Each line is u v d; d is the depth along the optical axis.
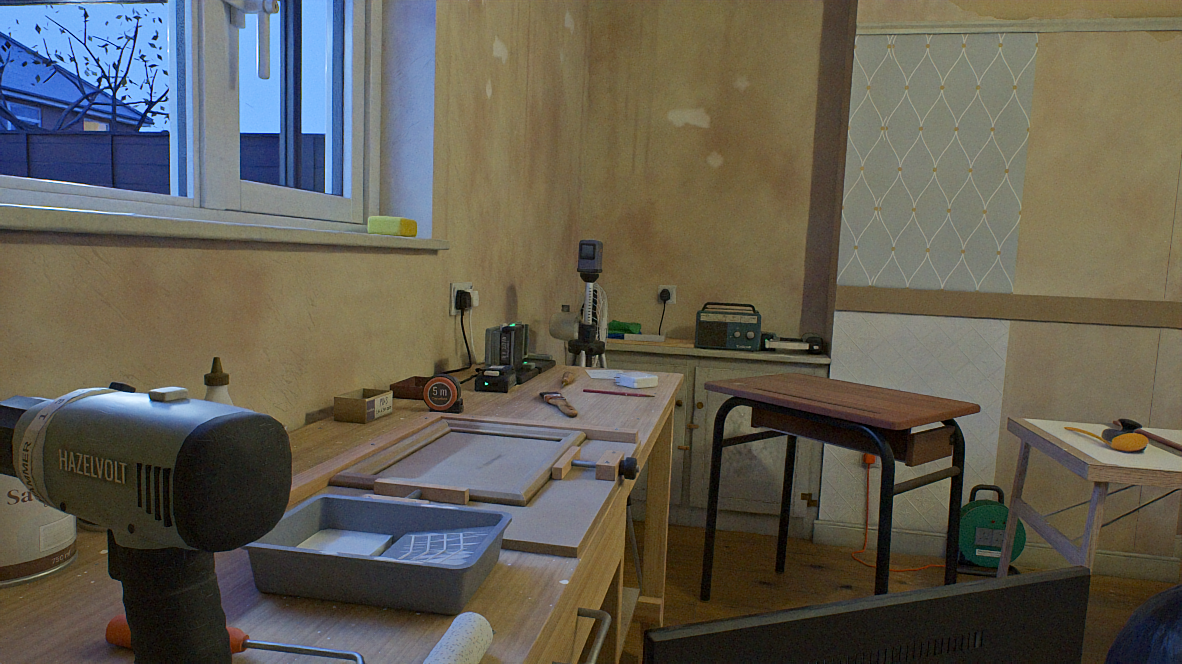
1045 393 2.993
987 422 3.045
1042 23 2.858
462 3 1.972
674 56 3.443
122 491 0.338
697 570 2.877
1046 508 3.032
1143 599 2.787
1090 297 2.930
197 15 1.249
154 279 0.998
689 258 3.515
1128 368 2.927
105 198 1.082
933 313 3.036
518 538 0.808
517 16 2.426
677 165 3.486
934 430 2.262
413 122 1.850
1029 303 2.963
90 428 0.351
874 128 3.026
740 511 3.299
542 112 2.783
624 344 3.326
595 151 3.555
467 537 0.745
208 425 0.335
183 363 1.060
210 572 0.375
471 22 2.042
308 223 1.585
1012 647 1.420
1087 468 1.783
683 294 3.536
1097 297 2.925
